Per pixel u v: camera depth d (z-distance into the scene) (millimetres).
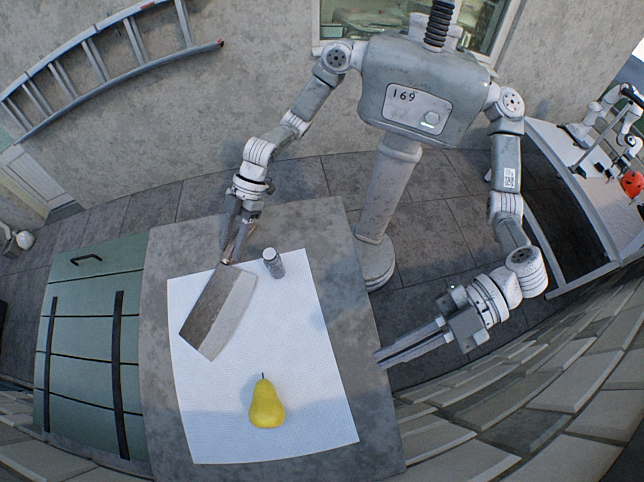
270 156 410
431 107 373
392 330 1190
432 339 255
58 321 399
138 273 497
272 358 406
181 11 615
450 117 373
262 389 344
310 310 455
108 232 1478
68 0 332
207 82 1095
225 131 1449
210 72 1045
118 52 708
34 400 257
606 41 630
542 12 663
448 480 220
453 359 1090
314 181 1699
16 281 1155
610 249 672
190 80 1047
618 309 446
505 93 298
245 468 289
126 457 261
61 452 212
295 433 334
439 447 348
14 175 1015
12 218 1190
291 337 428
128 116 1079
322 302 463
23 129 625
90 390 327
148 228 1497
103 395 329
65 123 867
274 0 763
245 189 418
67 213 1595
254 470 289
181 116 1239
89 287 465
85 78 720
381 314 1236
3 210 1047
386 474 286
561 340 597
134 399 343
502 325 1164
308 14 865
